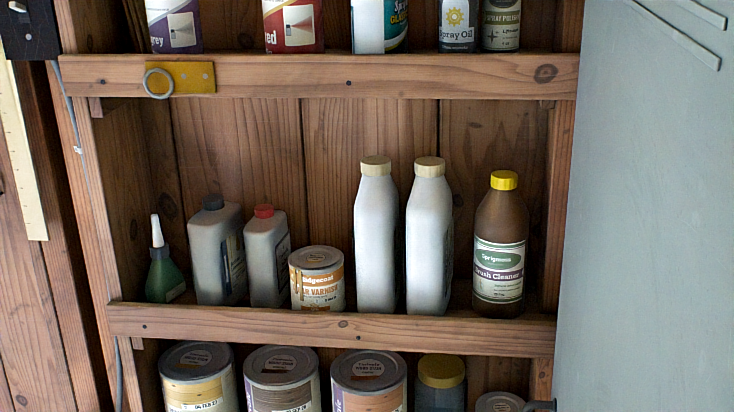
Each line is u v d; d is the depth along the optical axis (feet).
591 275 2.132
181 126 3.384
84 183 3.236
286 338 3.149
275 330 3.140
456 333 3.025
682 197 1.258
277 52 2.763
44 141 3.185
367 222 2.997
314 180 3.400
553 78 2.567
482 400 3.448
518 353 3.023
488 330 2.999
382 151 3.300
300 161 3.372
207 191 3.497
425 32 3.068
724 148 1.060
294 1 2.677
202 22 3.179
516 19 2.729
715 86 1.106
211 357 3.571
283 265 3.275
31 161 3.138
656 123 1.445
